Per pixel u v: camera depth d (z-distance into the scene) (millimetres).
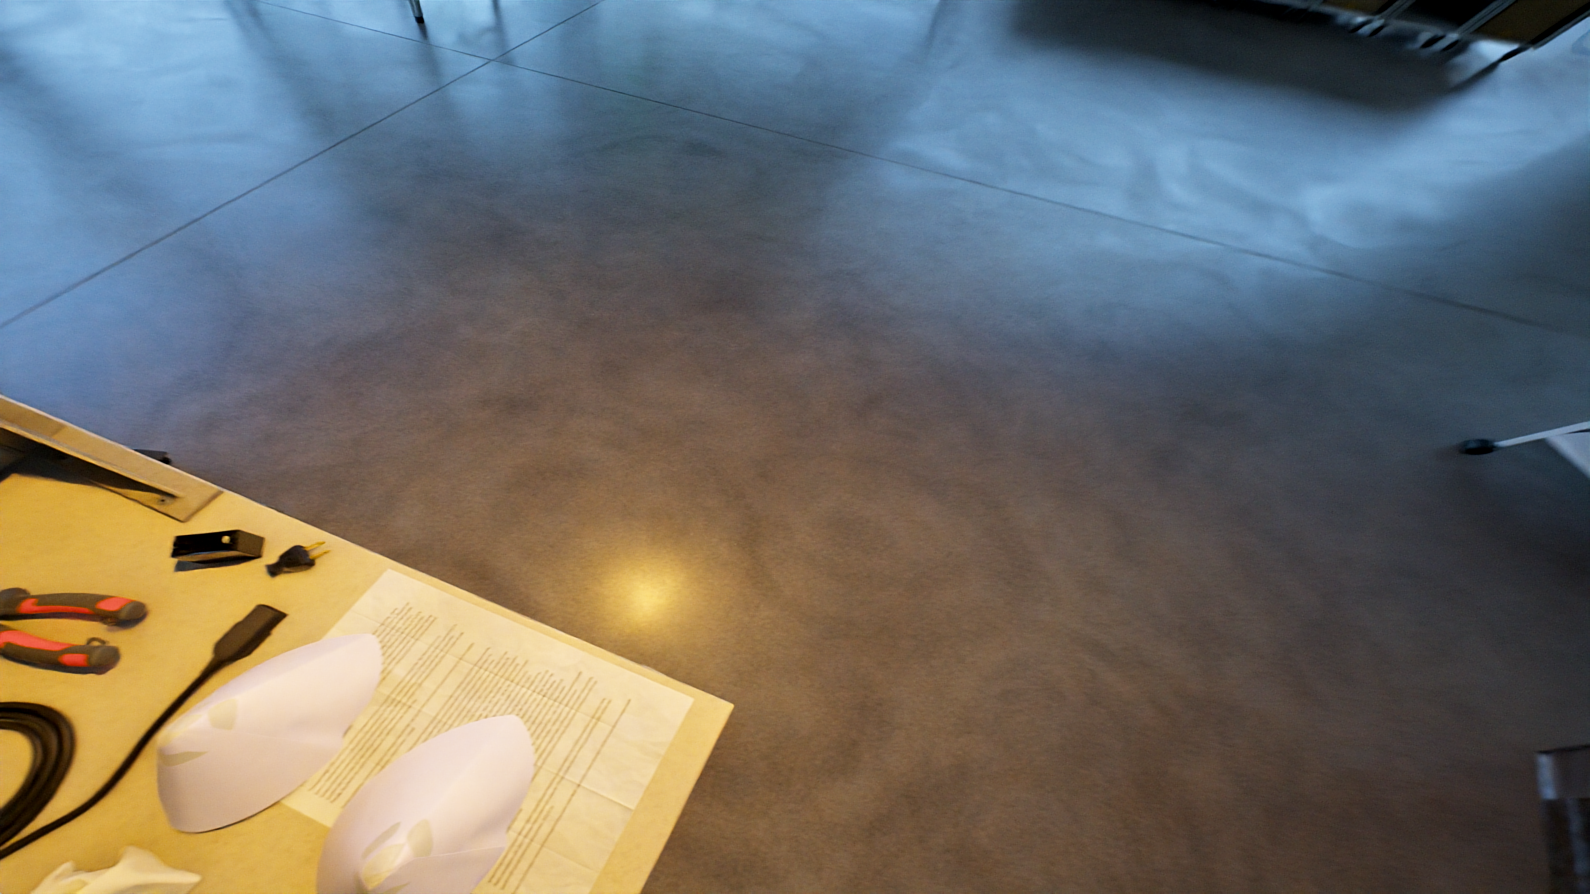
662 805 379
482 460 1338
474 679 415
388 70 2329
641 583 1195
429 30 2548
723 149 2138
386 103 2188
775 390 1504
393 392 1433
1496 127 2590
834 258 1819
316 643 417
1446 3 3185
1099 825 999
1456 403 1613
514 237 1791
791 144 2183
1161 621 1211
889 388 1530
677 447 1388
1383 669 1179
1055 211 2031
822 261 1808
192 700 398
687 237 1838
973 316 1704
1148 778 1044
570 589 1180
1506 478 1474
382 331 1544
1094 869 963
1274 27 3117
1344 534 1354
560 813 373
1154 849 983
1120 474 1415
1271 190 2187
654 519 1278
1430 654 1203
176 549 424
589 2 2809
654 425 1421
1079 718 1094
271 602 438
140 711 393
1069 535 1313
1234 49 2920
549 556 1217
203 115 2075
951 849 968
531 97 2272
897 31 2817
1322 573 1294
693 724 407
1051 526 1323
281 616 425
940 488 1364
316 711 358
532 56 2464
